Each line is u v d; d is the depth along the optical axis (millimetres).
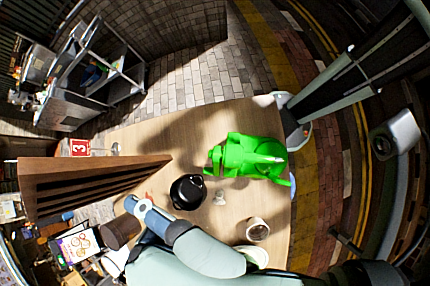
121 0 419
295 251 866
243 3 1144
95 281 816
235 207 318
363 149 776
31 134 1000
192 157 348
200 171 341
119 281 166
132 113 1292
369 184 716
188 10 714
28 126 910
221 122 339
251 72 1071
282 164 248
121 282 166
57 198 88
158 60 1285
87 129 1493
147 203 62
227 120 336
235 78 1098
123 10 518
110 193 244
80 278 563
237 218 315
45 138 1404
